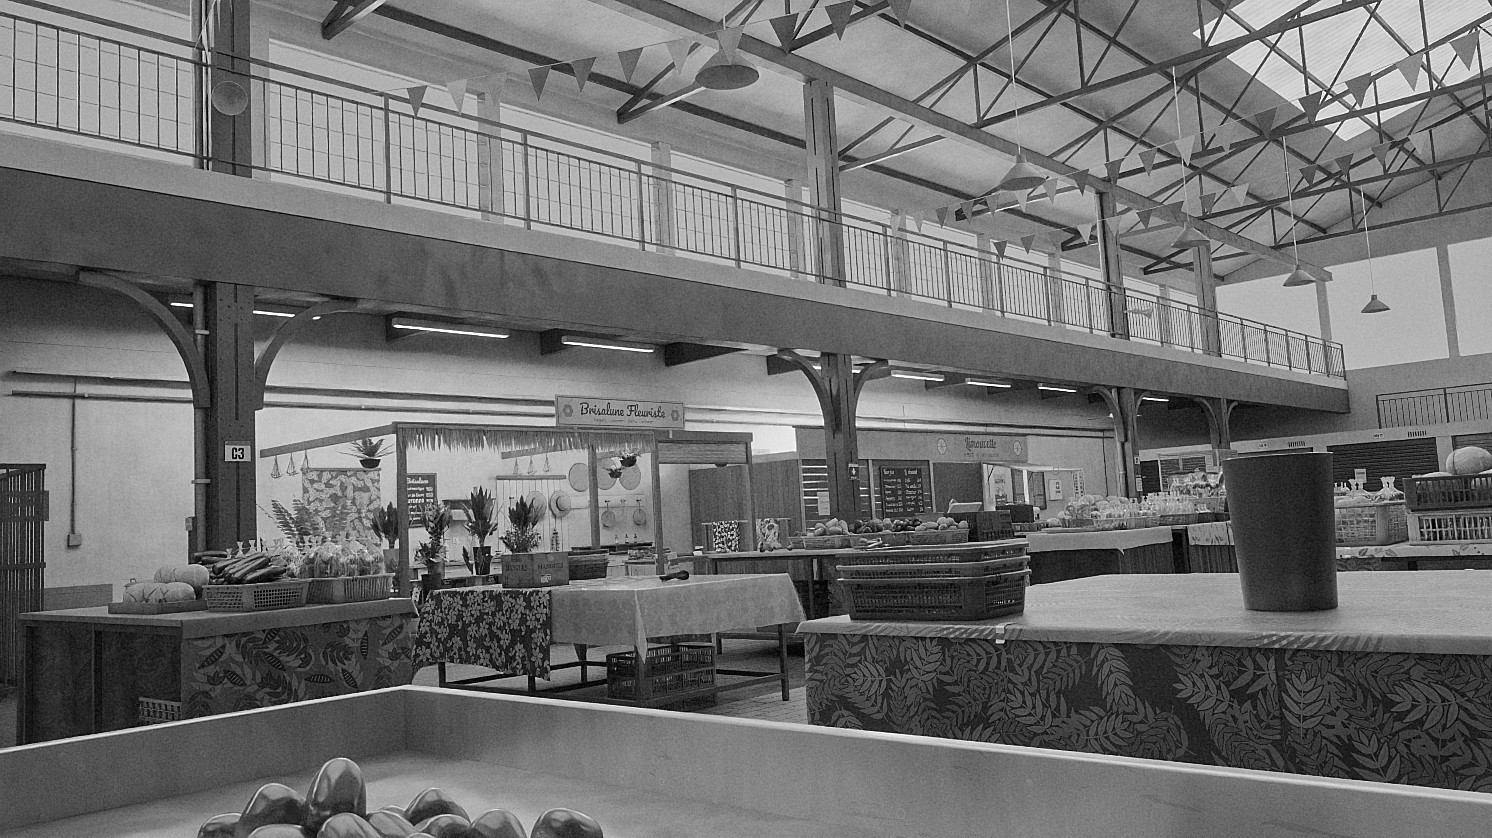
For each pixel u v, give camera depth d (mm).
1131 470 21147
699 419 17727
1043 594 2947
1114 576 3523
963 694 2256
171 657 6434
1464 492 4276
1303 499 2143
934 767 1108
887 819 1143
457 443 11087
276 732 1624
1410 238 30775
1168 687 1978
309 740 1657
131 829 1341
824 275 15126
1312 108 10442
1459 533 4610
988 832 1065
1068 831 1010
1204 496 12451
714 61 8910
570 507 15729
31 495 10148
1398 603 2198
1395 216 31042
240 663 4602
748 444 14152
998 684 2207
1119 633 2038
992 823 1062
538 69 9368
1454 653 1680
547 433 11903
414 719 1751
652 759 1382
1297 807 881
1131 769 973
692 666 7072
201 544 8956
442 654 7600
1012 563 2443
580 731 1477
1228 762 1905
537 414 15465
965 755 1084
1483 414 29485
